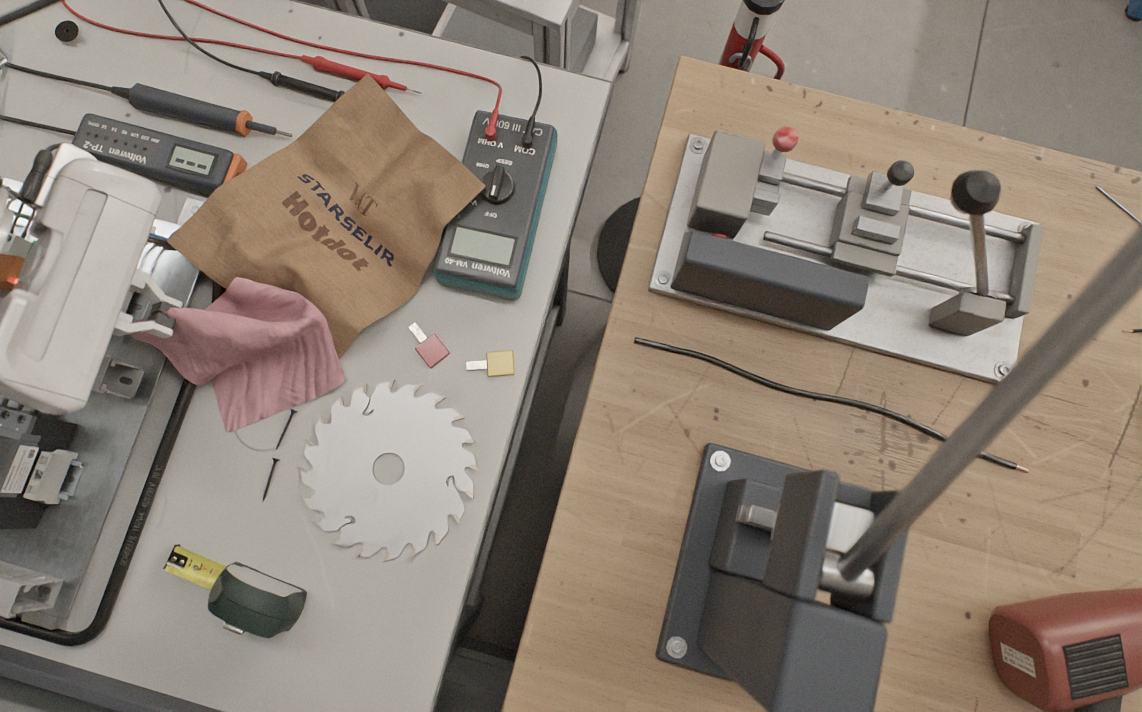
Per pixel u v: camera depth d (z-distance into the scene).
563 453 1.664
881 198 0.761
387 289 0.794
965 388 0.786
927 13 1.875
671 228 0.804
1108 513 0.763
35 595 0.715
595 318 1.722
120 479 0.740
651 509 0.760
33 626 0.724
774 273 0.704
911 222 0.807
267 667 0.730
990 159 0.835
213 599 0.679
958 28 1.867
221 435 0.771
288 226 0.792
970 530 0.759
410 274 0.794
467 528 0.756
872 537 0.457
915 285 0.794
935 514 0.762
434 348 0.787
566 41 1.109
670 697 0.727
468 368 0.784
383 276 0.800
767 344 0.793
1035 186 0.829
